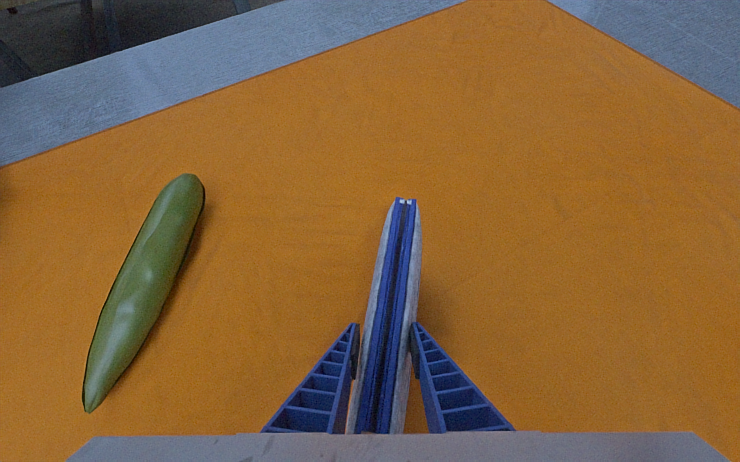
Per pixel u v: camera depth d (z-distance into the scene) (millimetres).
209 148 320
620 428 190
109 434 198
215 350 221
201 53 408
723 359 206
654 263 241
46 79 392
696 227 255
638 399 197
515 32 403
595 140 306
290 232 267
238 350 221
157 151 321
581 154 298
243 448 61
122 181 303
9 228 280
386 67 376
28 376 217
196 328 229
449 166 296
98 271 256
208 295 242
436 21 423
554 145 305
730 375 201
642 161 291
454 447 60
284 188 291
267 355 218
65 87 382
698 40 381
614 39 387
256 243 263
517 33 402
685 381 201
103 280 251
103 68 399
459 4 443
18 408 208
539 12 424
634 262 242
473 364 210
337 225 269
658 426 189
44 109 363
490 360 211
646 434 62
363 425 133
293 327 227
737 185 274
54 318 237
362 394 142
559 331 219
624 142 303
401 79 364
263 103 352
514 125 320
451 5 444
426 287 238
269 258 256
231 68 389
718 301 225
